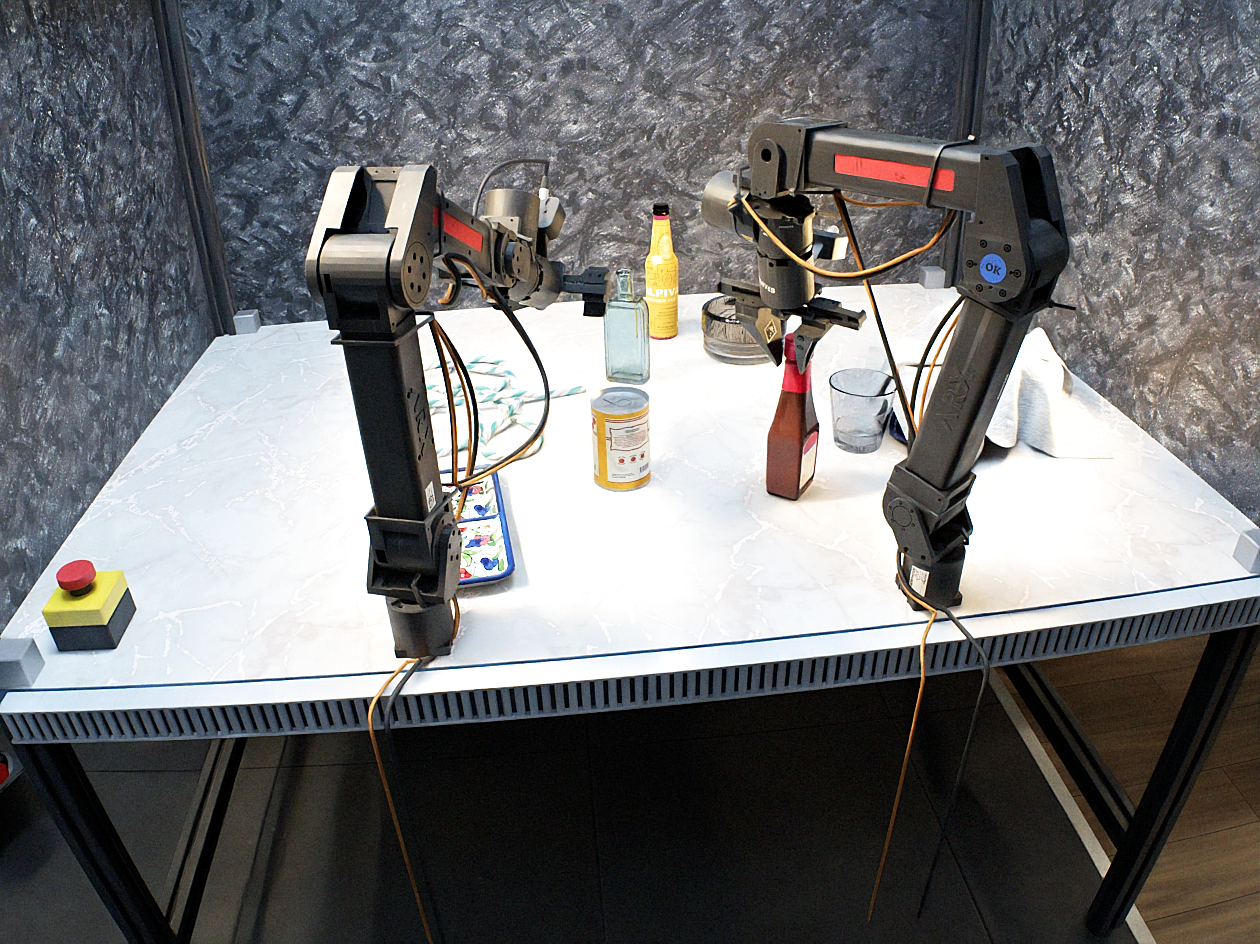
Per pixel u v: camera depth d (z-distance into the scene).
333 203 0.715
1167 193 1.113
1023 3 1.401
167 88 1.440
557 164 1.618
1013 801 1.549
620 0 1.490
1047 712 1.443
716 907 1.402
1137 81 1.140
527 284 1.024
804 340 0.946
